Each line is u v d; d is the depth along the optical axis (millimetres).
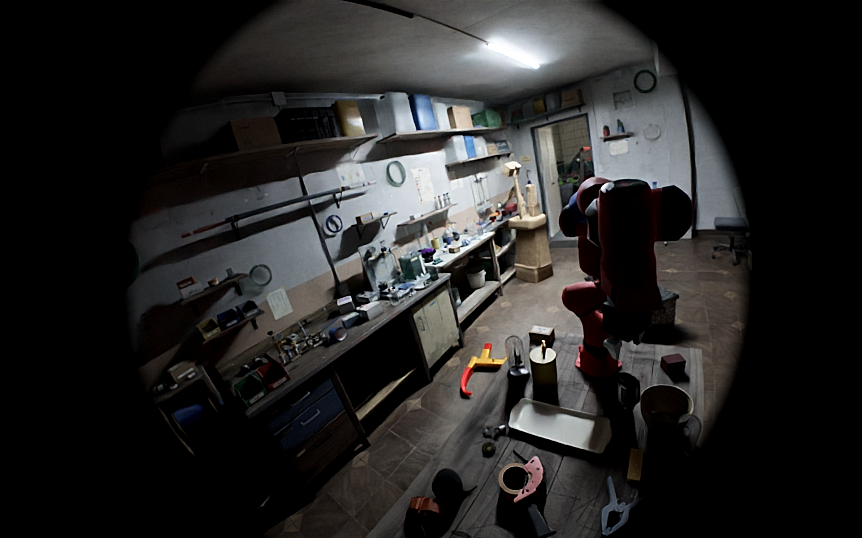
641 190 373
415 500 760
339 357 1763
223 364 1749
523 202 3666
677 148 3438
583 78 3855
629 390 769
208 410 1478
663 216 426
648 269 401
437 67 2383
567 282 3554
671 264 3233
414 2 1321
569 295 1021
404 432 1997
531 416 986
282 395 1459
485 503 745
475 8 1509
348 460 1859
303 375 1560
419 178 3186
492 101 4319
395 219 2933
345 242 2495
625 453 756
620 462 736
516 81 3415
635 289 396
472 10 1527
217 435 1574
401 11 1354
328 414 1704
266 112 1921
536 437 908
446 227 3590
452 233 3405
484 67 2651
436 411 2118
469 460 893
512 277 4153
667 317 2119
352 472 1758
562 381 1110
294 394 1539
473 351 2713
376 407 2044
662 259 3418
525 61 2614
